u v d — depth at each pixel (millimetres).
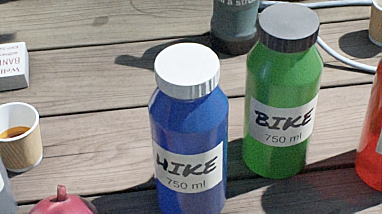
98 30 960
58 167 767
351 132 798
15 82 860
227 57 908
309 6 980
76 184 747
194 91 573
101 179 752
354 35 937
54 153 783
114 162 770
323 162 764
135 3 1008
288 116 670
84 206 644
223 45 904
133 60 908
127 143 792
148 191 737
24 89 868
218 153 635
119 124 816
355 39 931
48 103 847
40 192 740
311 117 692
